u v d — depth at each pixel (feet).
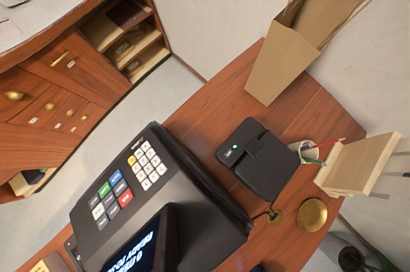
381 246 3.042
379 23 0.832
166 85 4.866
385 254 3.212
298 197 1.299
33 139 2.952
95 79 3.283
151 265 0.424
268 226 1.268
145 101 4.801
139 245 0.596
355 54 1.022
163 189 0.827
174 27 3.216
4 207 4.378
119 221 0.812
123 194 0.854
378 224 2.461
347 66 1.138
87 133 4.599
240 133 1.006
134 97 4.850
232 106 1.478
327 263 3.655
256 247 1.238
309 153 1.193
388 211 2.002
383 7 0.791
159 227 0.614
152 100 4.794
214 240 0.750
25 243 4.130
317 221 1.232
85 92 3.303
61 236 1.312
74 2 2.015
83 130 4.138
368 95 1.156
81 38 2.359
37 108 2.595
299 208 1.280
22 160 3.099
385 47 0.879
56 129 3.277
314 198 1.239
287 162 0.934
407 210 1.738
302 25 0.978
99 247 0.778
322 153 1.357
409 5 0.751
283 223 1.264
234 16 1.734
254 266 1.204
